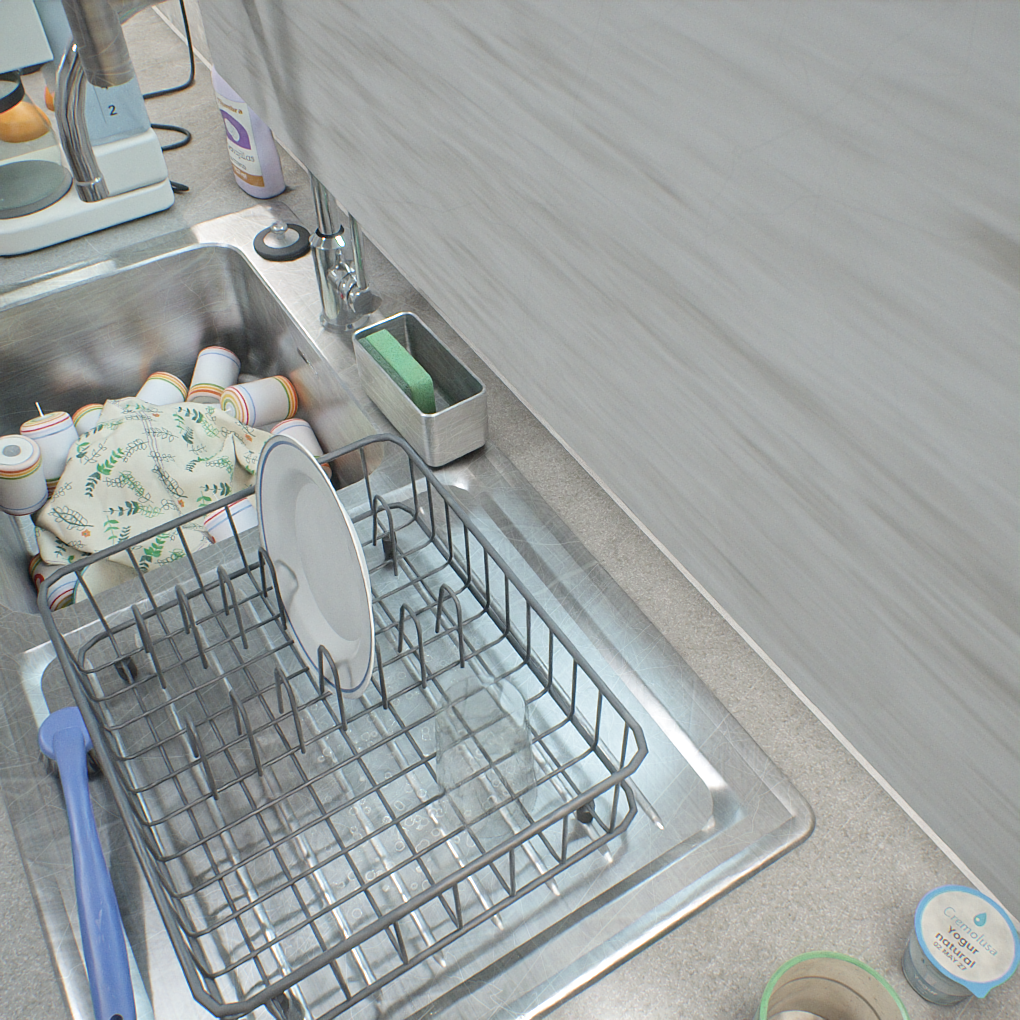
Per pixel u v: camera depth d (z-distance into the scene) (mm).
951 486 115
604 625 841
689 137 130
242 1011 547
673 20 124
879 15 98
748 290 132
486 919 662
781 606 156
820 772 751
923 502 120
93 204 1229
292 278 1181
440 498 950
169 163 1371
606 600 858
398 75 199
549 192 166
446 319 1125
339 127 240
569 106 151
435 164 201
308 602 795
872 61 101
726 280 135
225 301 1289
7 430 1242
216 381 1273
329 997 654
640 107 136
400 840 725
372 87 213
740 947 667
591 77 143
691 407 155
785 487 143
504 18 157
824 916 680
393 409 969
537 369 198
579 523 921
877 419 121
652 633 832
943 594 123
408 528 925
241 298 1278
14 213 1212
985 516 112
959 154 96
